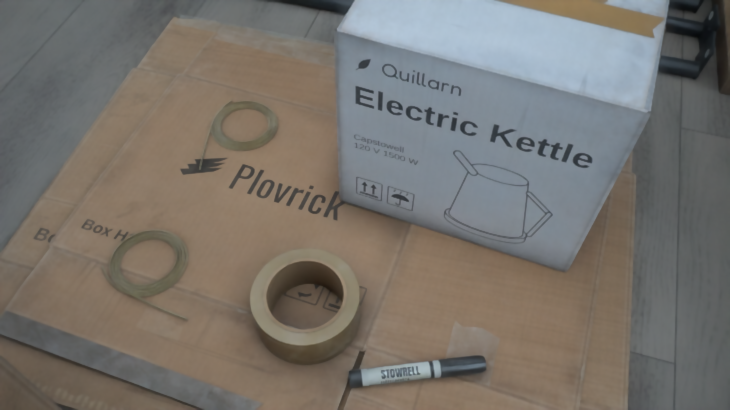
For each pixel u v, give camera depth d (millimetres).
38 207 760
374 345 651
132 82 885
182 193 762
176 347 651
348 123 641
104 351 647
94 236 726
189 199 757
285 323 665
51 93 885
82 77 904
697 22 951
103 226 734
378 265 707
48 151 823
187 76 879
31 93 884
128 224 736
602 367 651
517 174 610
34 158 816
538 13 550
